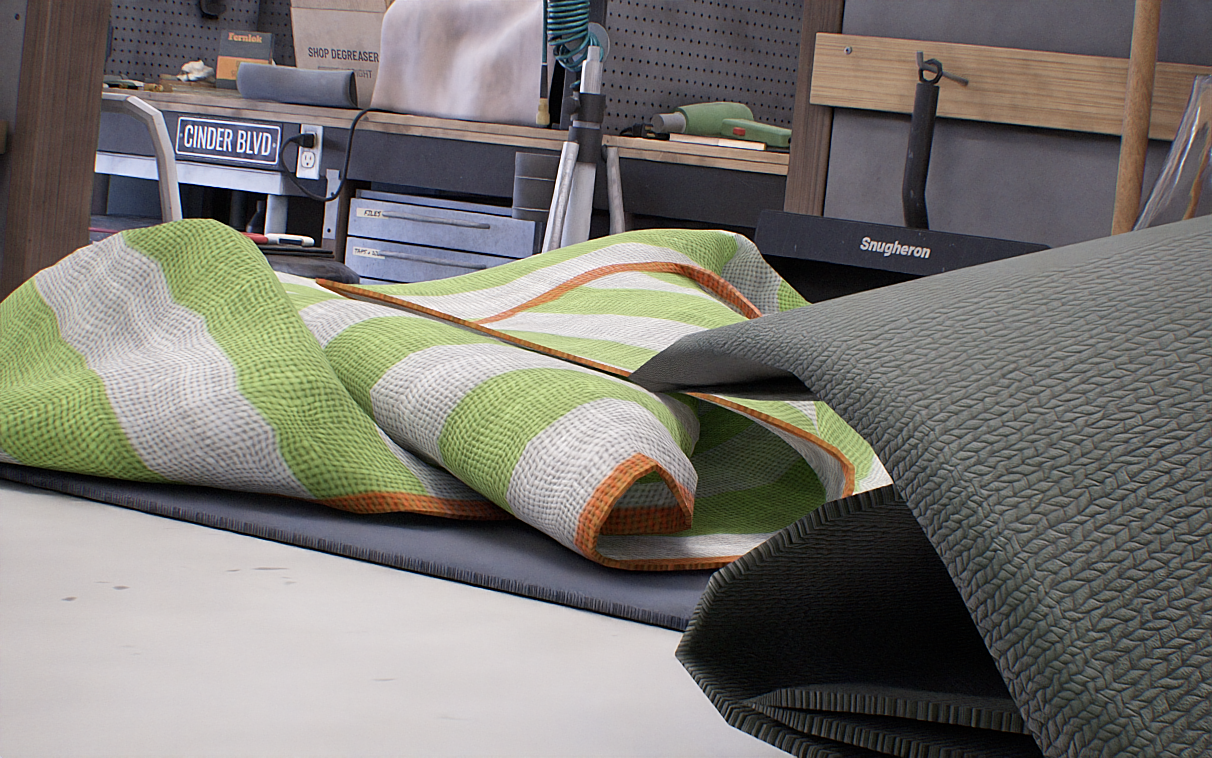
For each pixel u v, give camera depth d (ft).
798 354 0.601
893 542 0.733
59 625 0.824
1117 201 8.137
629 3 16.778
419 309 1.189
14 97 10.899
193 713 0.726
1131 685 0.515
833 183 9.082
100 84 11.026
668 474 0.997
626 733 0.760
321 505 1.101
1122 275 0.663
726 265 1.622
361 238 17.918
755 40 17.854
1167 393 0.598
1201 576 0.545
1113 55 8.454
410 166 17.583
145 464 1.078
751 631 0.738
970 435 0.563
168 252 1.168
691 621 0.722
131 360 1.111
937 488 0.547
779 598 0.738
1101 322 0.625
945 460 0.554
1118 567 0.540
